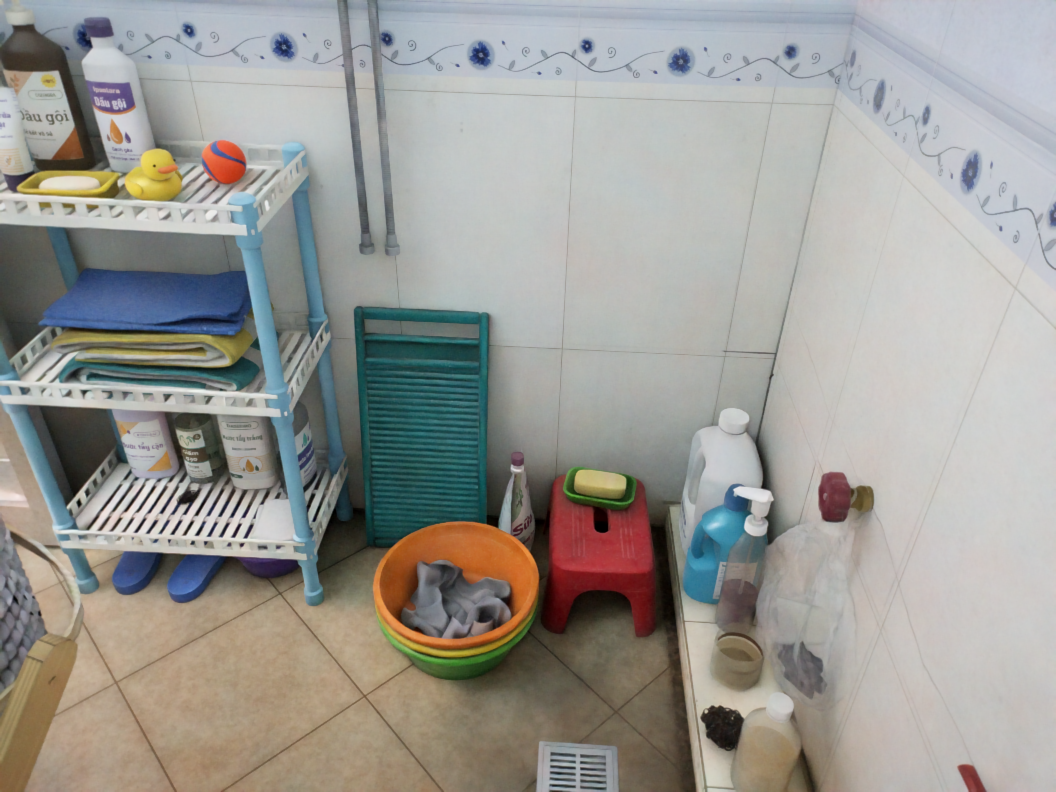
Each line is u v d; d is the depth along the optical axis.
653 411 1.580
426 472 1.601
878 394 1.015
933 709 0.838
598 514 1.598
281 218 1.401
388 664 1.438
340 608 1.541
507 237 1.396
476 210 1.373
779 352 1.477
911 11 0.981
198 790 1.244
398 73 1.257
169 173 1.164
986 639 0.744
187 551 1.476
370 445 1.583
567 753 1.303
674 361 1.515
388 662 1.442
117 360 1.296
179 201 1.203
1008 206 0.743
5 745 0.743
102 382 1.318
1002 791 0.711
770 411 1.518
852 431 1.097
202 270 1.466
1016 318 0.720
